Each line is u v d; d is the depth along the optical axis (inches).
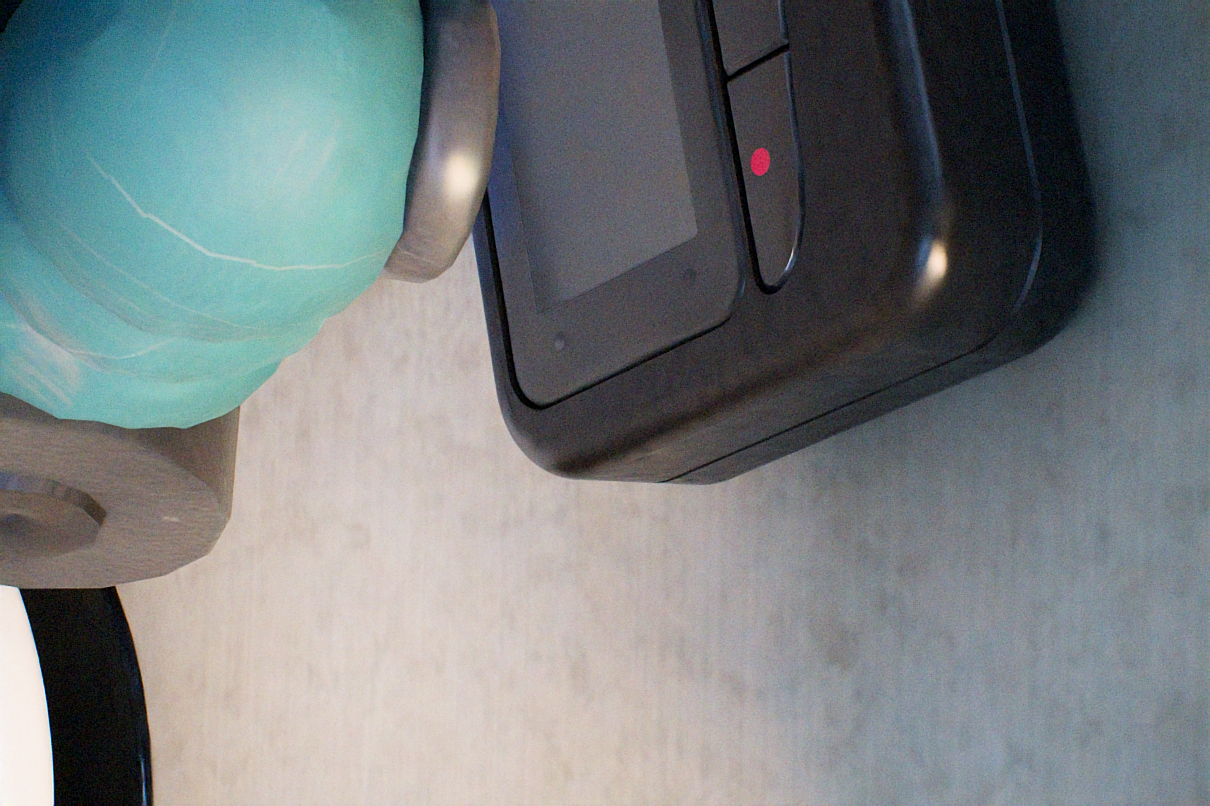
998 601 10.27
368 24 3.83
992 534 10.30
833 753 10.79
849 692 10.75
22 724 13.31
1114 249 9.98
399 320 12.69
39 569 4.58
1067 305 9.69
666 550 11.46
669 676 11.42
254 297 3.89
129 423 4.20
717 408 9.96
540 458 10.53
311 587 13.05
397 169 3.87
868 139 9.45
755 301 9.78
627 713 11.57
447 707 12.35
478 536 12.26
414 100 3.89
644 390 10.14
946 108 9.38
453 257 4.01
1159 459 9.81
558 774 11.84
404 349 12.66
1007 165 9.48
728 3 9.93
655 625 11.48
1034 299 9.59
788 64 9.73
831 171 9.56
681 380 10.01
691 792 11.30
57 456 4.24
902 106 9.37
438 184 3.88
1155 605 9.80
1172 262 9.81
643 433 10.18
